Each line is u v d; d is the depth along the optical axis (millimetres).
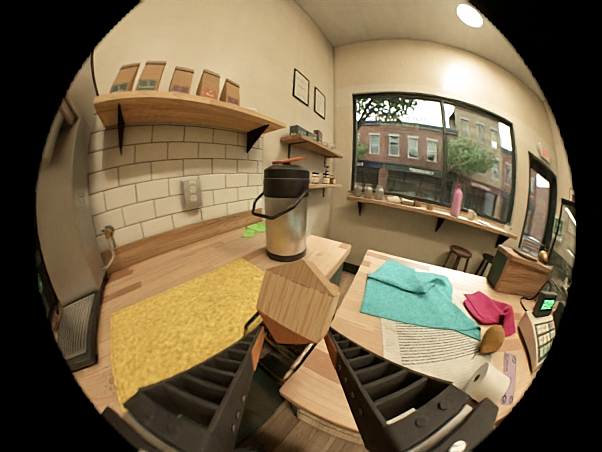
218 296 307
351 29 764
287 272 100
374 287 370
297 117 1039
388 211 1544
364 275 432
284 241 478
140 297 216
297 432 325
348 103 1431
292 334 84
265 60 599
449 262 1187
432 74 702
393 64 918
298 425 372
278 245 484
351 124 1505
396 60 868
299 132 916
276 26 485
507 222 612
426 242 1340
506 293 161
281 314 92
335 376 159
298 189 440
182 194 509
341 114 1528
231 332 221
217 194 667
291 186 427
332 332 96
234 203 770
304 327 83
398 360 164
